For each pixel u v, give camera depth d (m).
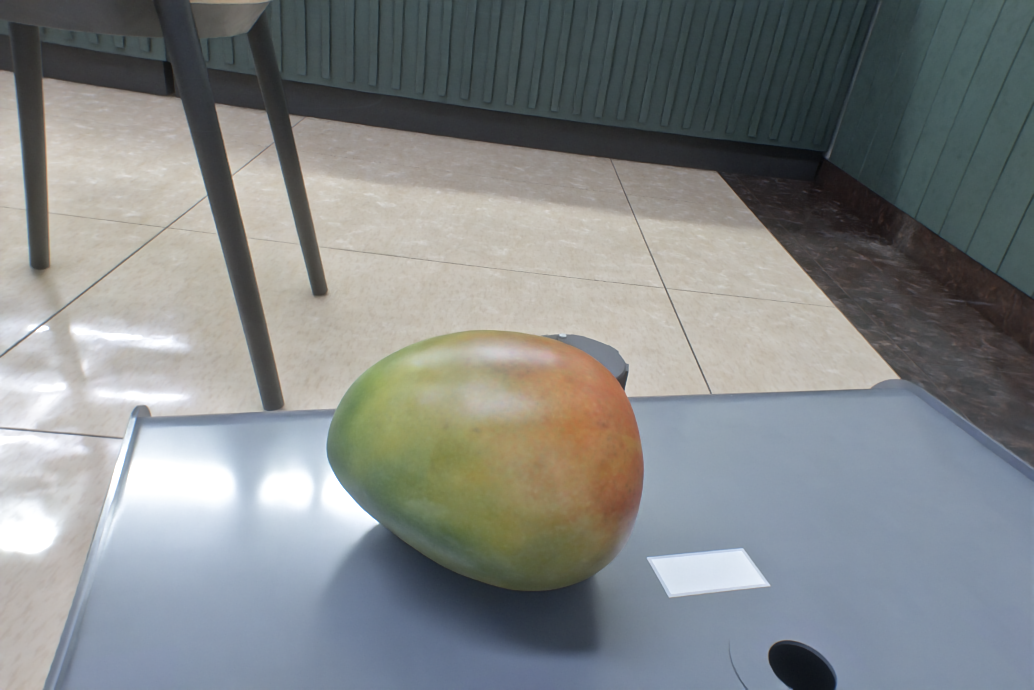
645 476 0.472
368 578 0.370
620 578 0.392
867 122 2.080
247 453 0.442
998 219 1.513
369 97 2.240
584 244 1.605
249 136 1.985
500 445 0.320
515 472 0.317
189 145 1.840
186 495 0.405
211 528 0.387
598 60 2.174
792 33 2.152
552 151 2.312
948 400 1.182
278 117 1.067
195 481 0.416
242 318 0.864
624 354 1.175
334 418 0.366
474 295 1.298
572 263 1.497
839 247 1.811
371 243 1.446
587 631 0.359
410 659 0.333
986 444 0.561
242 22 0.842
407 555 0.386
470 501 0.320
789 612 0.388
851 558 0.432
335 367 1.028
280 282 1.240
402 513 0.335
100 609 0.337
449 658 0.336
